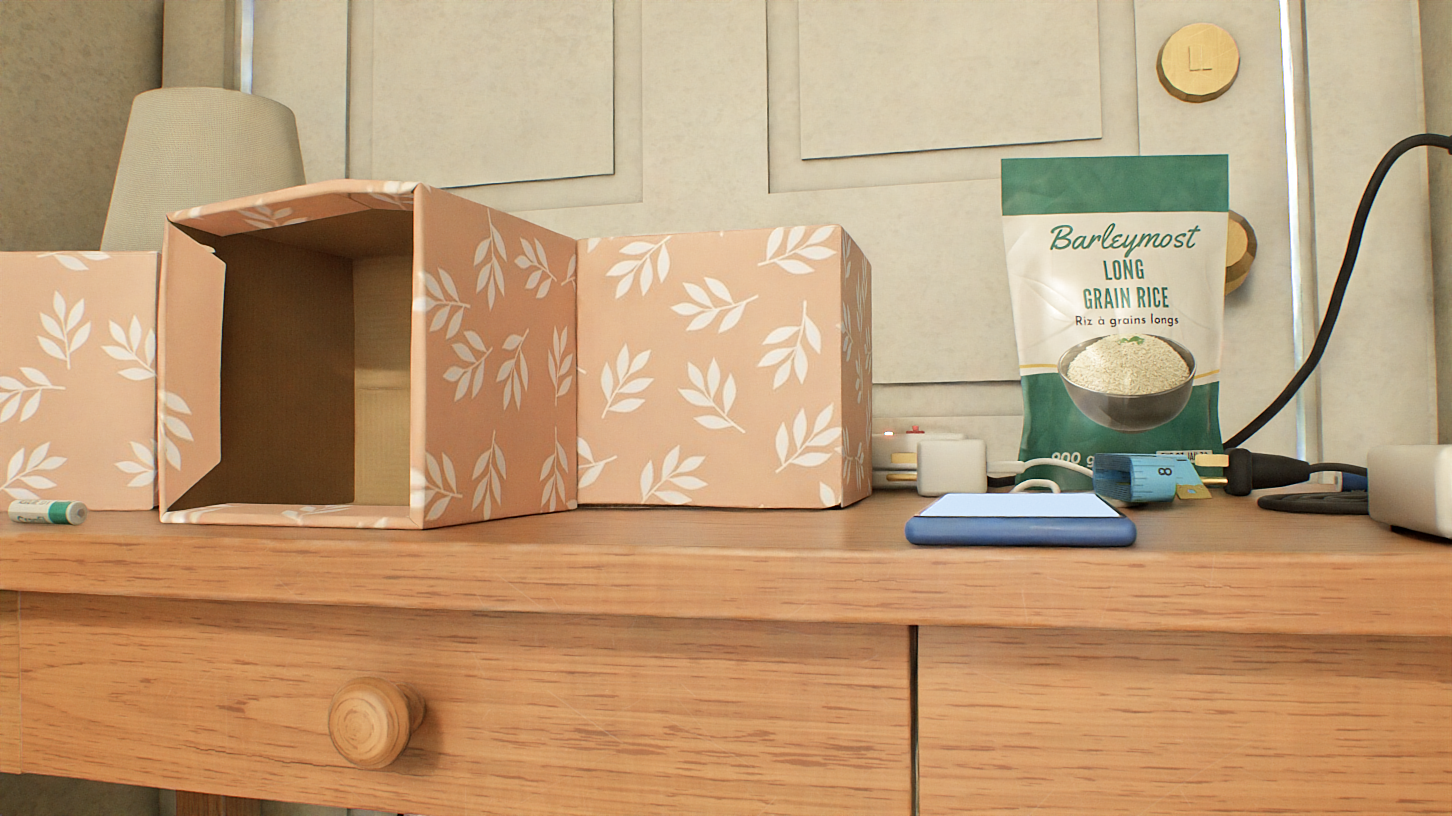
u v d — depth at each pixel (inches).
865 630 15.40
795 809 15.58
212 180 31.78
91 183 39.13
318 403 23.38
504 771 16.76
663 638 16.16
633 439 22.51
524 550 15.08
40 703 19.13
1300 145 32.07
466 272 18.81
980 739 15.03
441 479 17.99
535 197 39.20
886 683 15.31
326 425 23.61
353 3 41.41
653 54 37.91
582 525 18.28
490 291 19.56
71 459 23.08
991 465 26.04
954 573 13.58
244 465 21.29
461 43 39.94
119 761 18.65
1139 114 33.73
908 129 35.65
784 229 21.90
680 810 16.02
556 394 21.87
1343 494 21.12
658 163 37.75
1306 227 31.97
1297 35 32.16
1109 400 27.69
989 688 15.02
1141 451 27.80
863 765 15.35
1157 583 12.96
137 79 41.28
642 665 16.23
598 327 22.77
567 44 38.84
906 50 35.73
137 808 40.54
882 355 35.59
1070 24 34.41
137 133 32.24
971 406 35.08
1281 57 32.69
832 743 15.48
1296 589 12.56
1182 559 12.90
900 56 35.78
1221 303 28.71
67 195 38.09
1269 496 21.08
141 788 40.78
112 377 23.22
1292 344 32.42
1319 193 31.36
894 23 35.86
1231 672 14.23
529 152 39.10
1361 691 13.81
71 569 17.09
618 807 16.27
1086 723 14.68
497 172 39.40
